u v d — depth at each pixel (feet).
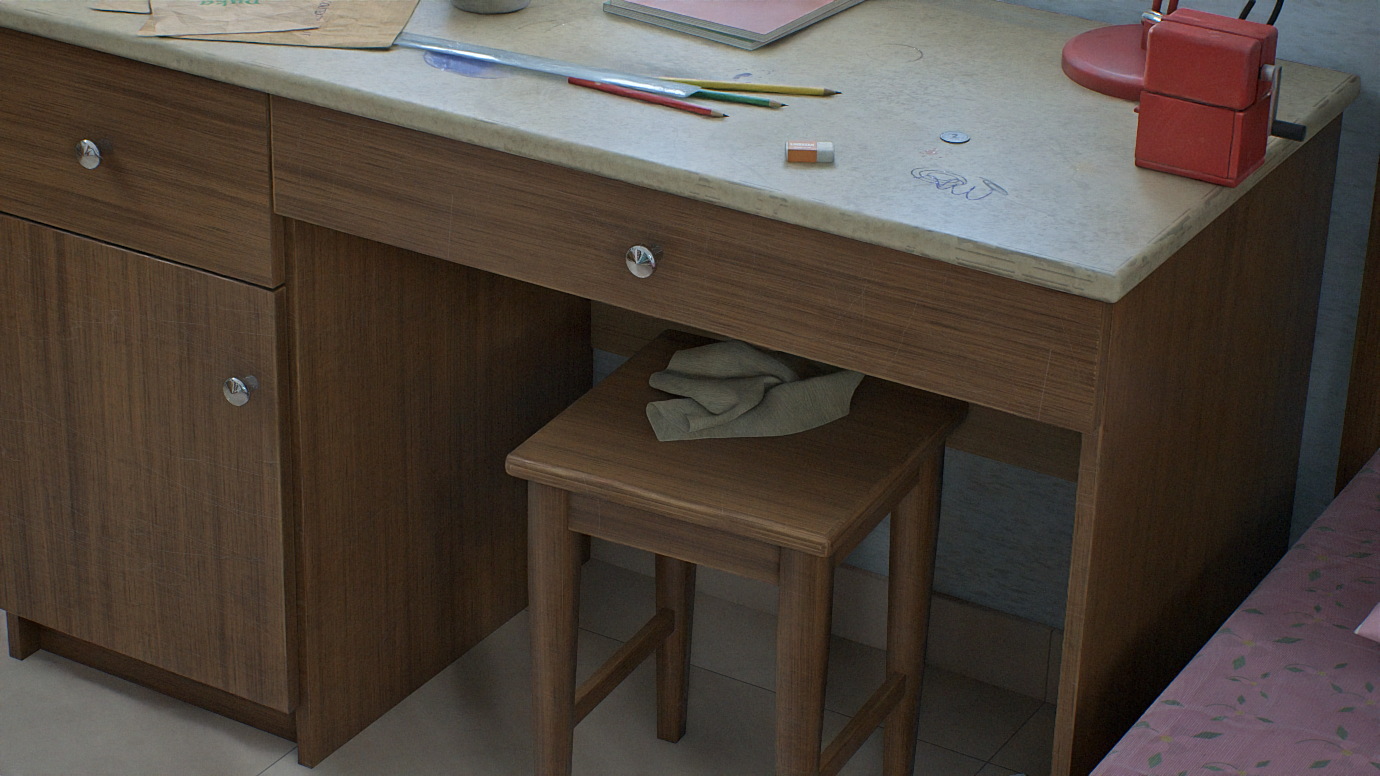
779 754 8.948
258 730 10.211
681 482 8.781
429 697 10.429
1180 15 8.244
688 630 10.062
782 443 9.022
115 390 9.730
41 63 9.369
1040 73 8.977
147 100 9.196
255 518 9.614
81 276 9.620
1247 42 8.056
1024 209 8.025
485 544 10.628
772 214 8.107
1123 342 7.933
